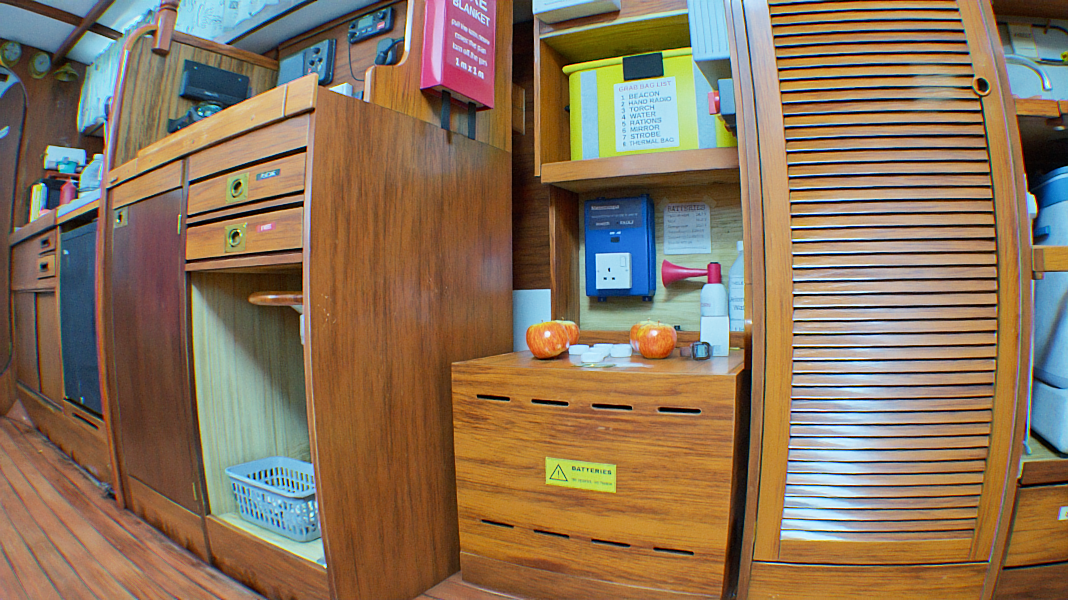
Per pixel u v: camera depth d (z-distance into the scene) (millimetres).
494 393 1075
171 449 1073
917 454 803
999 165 737
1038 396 844
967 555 741
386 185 1002
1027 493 712
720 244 1448
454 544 1147
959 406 772
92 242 1334
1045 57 1040
